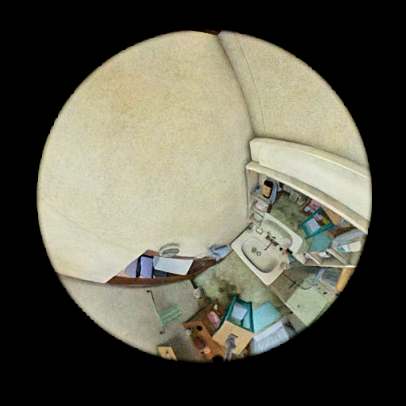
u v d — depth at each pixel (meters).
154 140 0.164
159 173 0.214
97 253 0.159
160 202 0.257
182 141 0.202
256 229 0.947
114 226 0.189
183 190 0.283
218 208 0.439
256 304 0.581
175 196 0.277
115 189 0.158
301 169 0.148
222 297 0.901
